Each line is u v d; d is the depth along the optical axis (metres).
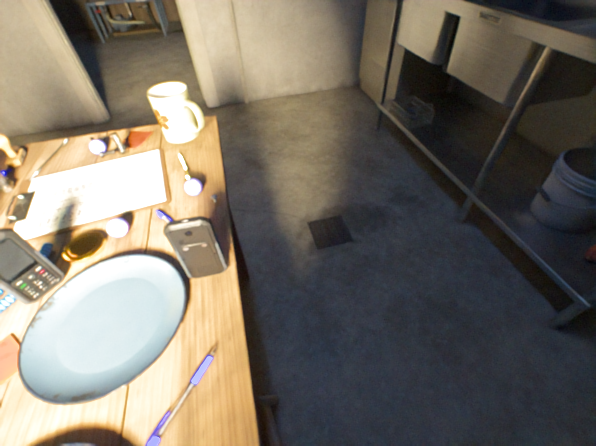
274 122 2.384
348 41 2.527
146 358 0.382
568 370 1.044
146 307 0.442
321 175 1.877
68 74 2.182
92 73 3.343
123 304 0.447
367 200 1.698
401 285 1.306
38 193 0.640
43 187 0.654
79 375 0.377
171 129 0.744
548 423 0.940
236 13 2.187
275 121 2.395
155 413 0.349
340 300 1.266
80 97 2.307
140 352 0.394
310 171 1.911
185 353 0.396
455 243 1.457
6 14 1.885
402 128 1.864
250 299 1.286
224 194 0.622
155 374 0.379
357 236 1.513
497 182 1.447
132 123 2.466
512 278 1.309
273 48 2.418
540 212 1.246
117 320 0.429
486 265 1.361
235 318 0.428
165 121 0.729
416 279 1.324
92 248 0.519
